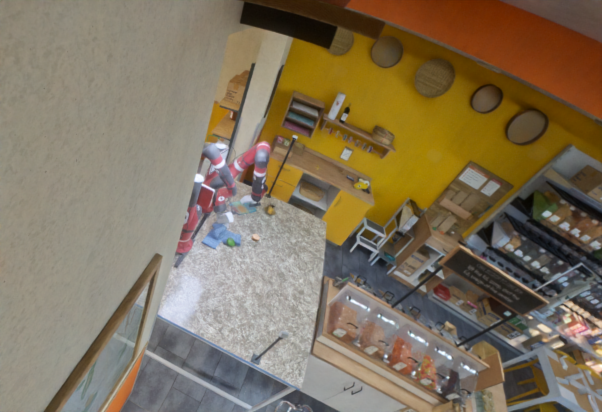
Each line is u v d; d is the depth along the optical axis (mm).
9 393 348
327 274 3266
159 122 368
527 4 723
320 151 3235
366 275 3266
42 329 352
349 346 1843
